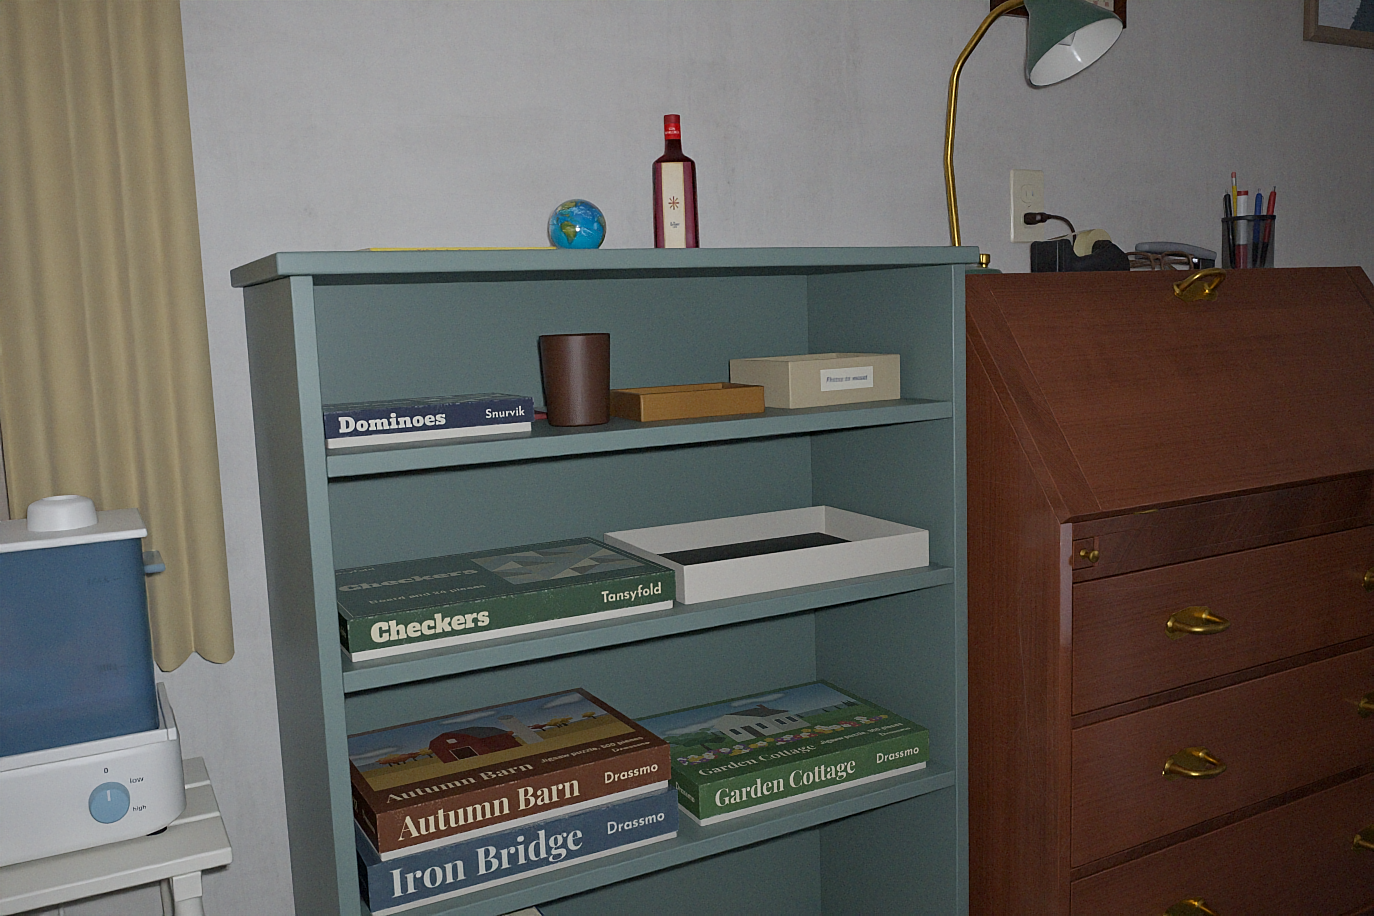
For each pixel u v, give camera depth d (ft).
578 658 4.949
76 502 3.499
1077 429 4.550
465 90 4.568
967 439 4.751
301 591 3.625
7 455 3.848
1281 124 6.884
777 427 4.144
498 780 3.888
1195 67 6.494
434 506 4.592
